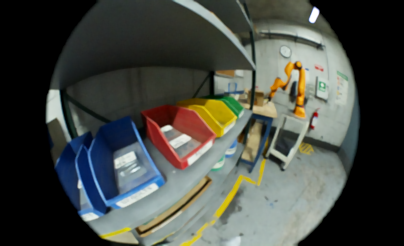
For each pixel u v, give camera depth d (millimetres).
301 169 682
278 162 1007
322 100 687
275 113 640
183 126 369
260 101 830
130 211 73
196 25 117
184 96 684
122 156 177
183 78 630
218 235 298
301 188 418
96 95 210
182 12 73
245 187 787
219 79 1032
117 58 160
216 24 119
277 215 302
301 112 672
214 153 279
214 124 324
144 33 106
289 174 726
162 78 501
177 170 214
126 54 166
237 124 473
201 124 295
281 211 320
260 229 242
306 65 776
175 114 382
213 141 277
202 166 230
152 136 271
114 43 84
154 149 289
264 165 1038
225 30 148
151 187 118
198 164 237
